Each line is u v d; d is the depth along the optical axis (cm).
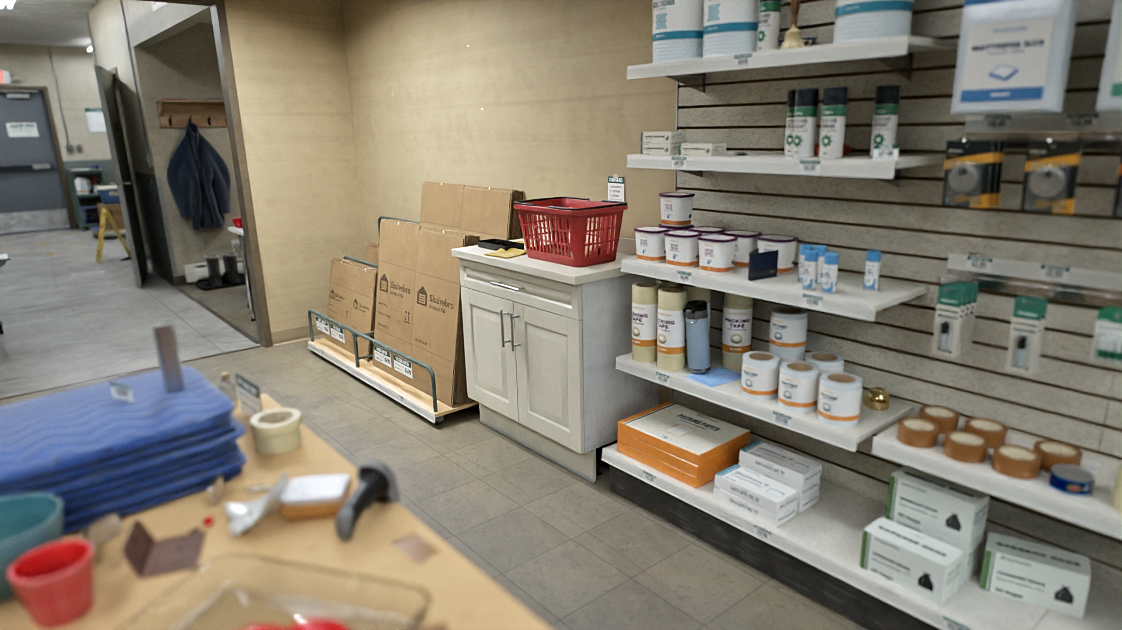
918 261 211.1
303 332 502.7
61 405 150.7
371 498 133.8
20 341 515.6
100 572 120.5
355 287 440.8
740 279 226.1
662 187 286.1
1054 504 166.5
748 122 247.1
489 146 374.0
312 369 440.9
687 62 227.5
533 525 263.3
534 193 351.8
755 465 241.1
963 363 206.7
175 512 139.0
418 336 378.0
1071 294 181.5
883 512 229.7
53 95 1078.2
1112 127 169.1
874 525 200.4
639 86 285.2
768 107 239.9
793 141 207.1
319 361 455.8
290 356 467.3
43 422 141.8
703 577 231.0
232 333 523.8
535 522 265.3
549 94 328.8
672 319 250.9
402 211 464.4
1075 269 180.3
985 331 200.4
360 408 377.5
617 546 249.0
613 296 279.9
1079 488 165.7
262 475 153.2
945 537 193.9
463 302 334.8
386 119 457.1
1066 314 184.4
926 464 188.7
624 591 225.0
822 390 208.2
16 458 128.6
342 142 494.6
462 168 398.4
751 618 211.5
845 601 210.0
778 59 202.6
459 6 370.7
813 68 224.9
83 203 1128.9
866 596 204.1
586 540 253.1
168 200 671.3
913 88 202.8
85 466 132.5
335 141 491.3
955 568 185.6
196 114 670.6
